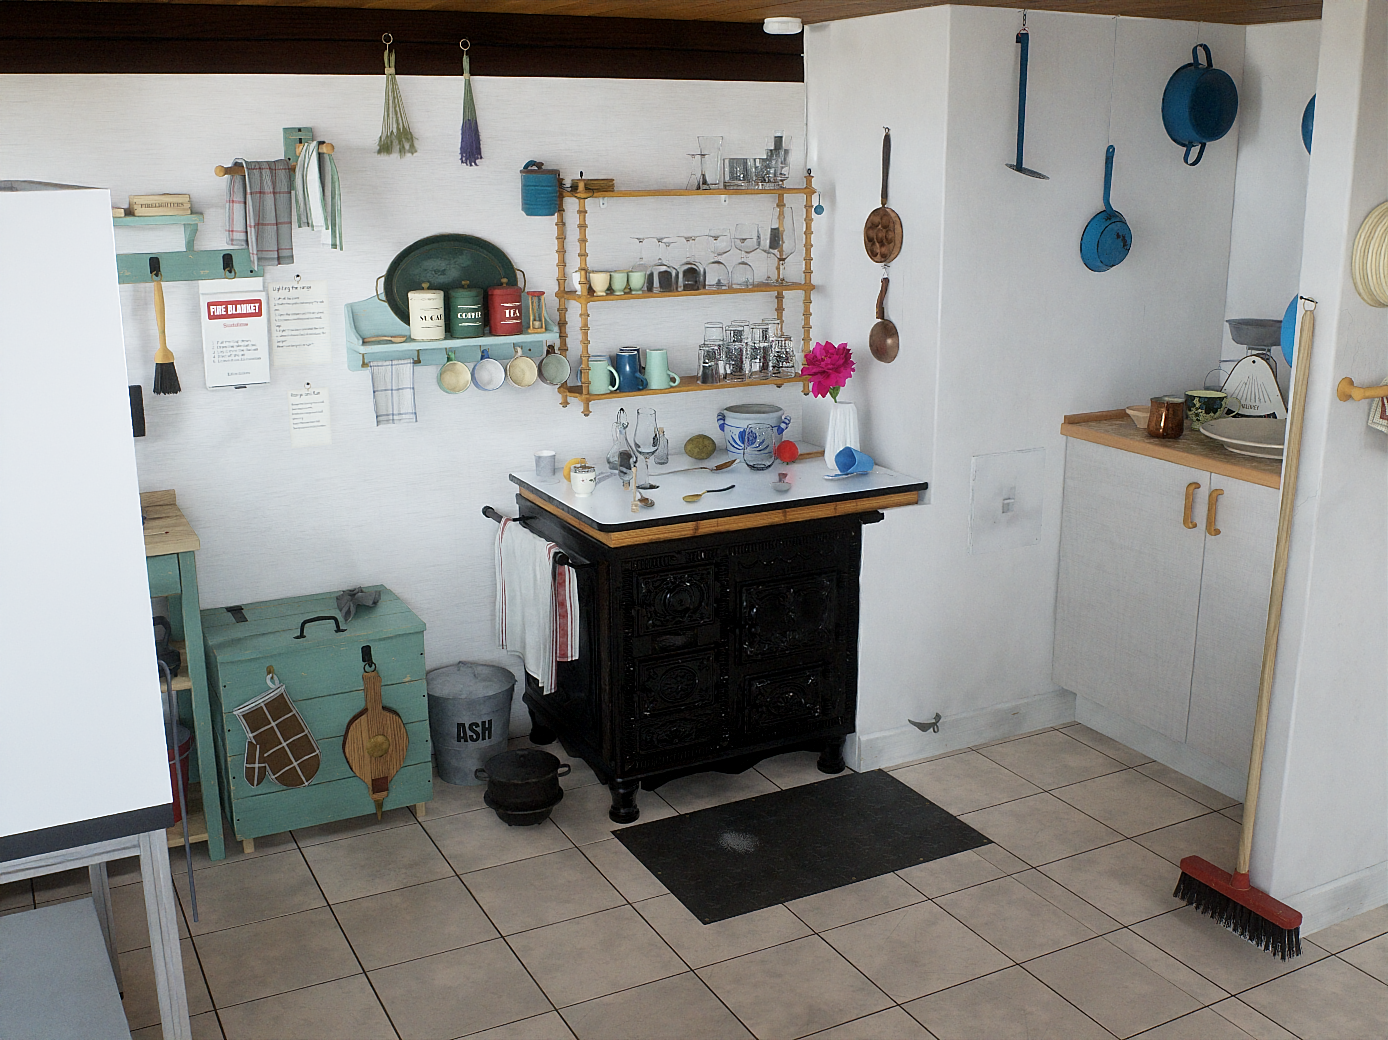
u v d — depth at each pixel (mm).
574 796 3662
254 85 3313
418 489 3731
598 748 3542
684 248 3933
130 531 1543
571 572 3413
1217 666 3478
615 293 3697
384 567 3736
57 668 1535
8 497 1473
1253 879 2935
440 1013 2727
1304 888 2947
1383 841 3048
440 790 3697
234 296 3335
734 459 3843
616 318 3886
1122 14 3614
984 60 3480
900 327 3745
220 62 3277
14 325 1439
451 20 3508
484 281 3671
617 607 3359
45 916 2638
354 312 3533
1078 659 3934
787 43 3955
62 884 3205
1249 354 4004
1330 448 2666
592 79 3700
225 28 3267
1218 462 3375
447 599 3840
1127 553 3714
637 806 3604
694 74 3842
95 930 2592
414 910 3105
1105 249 3727
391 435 3664
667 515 3375
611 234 3822
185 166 3284
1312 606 2746
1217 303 4042
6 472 1466
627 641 3388
